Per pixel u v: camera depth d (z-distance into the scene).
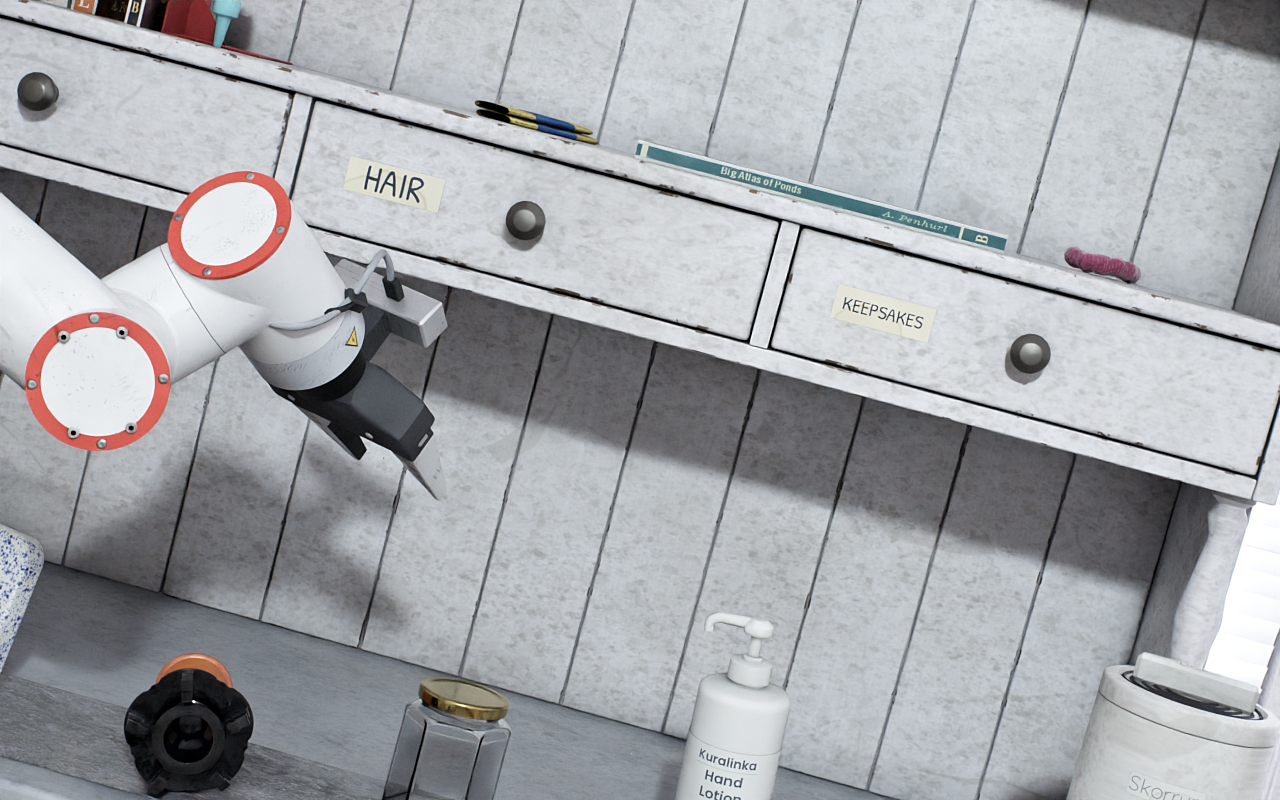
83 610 1.899
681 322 1.654
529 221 1.627
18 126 1.688
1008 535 1.936
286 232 1.330
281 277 1.342
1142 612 1.931
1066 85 1.899
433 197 1.662
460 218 1.662
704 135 1.930
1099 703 1.512
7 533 1.569
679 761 1.911
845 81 1.915
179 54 1.662
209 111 1.673
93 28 1.667
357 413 1.469
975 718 1.953
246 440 1.995
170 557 2.012
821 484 1.948
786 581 1.958
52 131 1.686
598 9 1.930
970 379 1.636
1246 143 1.886
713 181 1.633
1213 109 1.887
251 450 1.995
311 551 1.998
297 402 1.528
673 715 1.979
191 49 1.661
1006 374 1.633
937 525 1.941
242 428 1.994
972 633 1.946
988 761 1.956
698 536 1.962
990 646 1.946
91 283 1.250
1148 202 1.904
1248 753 1.466
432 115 1.648
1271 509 2.046
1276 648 2.069
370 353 1.501
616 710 1.984
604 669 1.981
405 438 1.480
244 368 1.989
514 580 1.982
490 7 1.939
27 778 1.469
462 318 1.966
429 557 1.988
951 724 1.955
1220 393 1.619
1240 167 1.889
